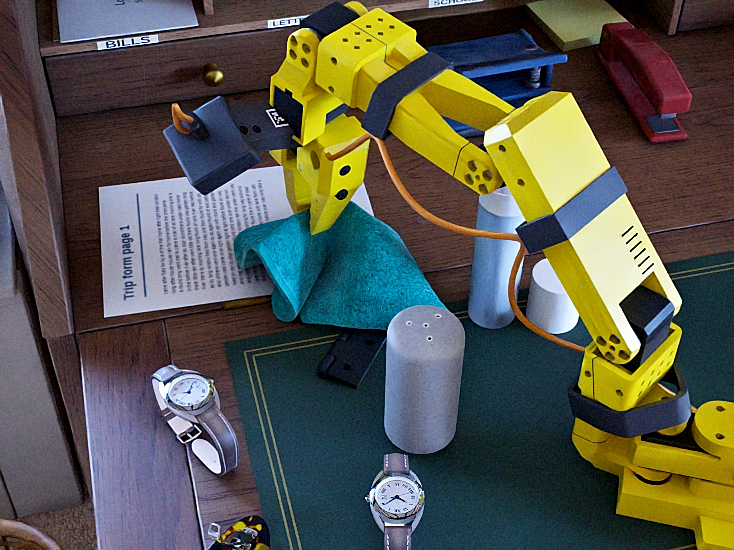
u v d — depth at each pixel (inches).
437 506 26.12
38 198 29.31
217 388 28.74
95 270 31.95
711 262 32.33
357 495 26.33
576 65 39.95
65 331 29.42
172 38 36.34
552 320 29.85
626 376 23.28
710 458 24.19
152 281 31.59
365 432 27.70
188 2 37.32
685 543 25.43
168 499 26.24
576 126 22.87
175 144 25.76
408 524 25.75
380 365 29.33
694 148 36.38
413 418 26.17
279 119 26.41
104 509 26.02
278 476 26.71
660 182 35.06
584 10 42.00
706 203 34.32
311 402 28.39
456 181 35.04
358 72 24.27
